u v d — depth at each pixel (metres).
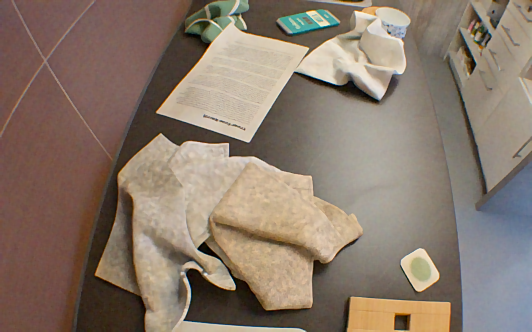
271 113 0.584
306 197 0.499
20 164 0.288
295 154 0.547
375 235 0.490
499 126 1.309
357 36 0.662
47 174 0.346
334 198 0.514
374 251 0.479
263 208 0.455
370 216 0.503
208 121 0.572
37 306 0.321
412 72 0.655
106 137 0.496
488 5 1.322
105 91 0.465
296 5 0.758
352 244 0.483
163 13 0.614
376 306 0.428
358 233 0.471
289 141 0.558
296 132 0.567
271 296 0.415
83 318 0.413
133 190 0.460
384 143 0.564
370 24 0.607
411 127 0.583
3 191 0.261
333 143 0.559
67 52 0.337
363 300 0.432
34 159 0.315
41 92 0.304
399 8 0.785
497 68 1.276
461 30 1.650
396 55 0.615
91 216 0.472
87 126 0.433
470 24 1.587
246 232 0.453
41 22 0.262
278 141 0.557
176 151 0.508
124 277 0.442
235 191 0.460
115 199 0.502
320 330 0.428
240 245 0.449
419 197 0.520
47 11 0.264
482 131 1.479
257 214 0.448
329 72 0.623
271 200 0.463
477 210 1.466
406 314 0.425
